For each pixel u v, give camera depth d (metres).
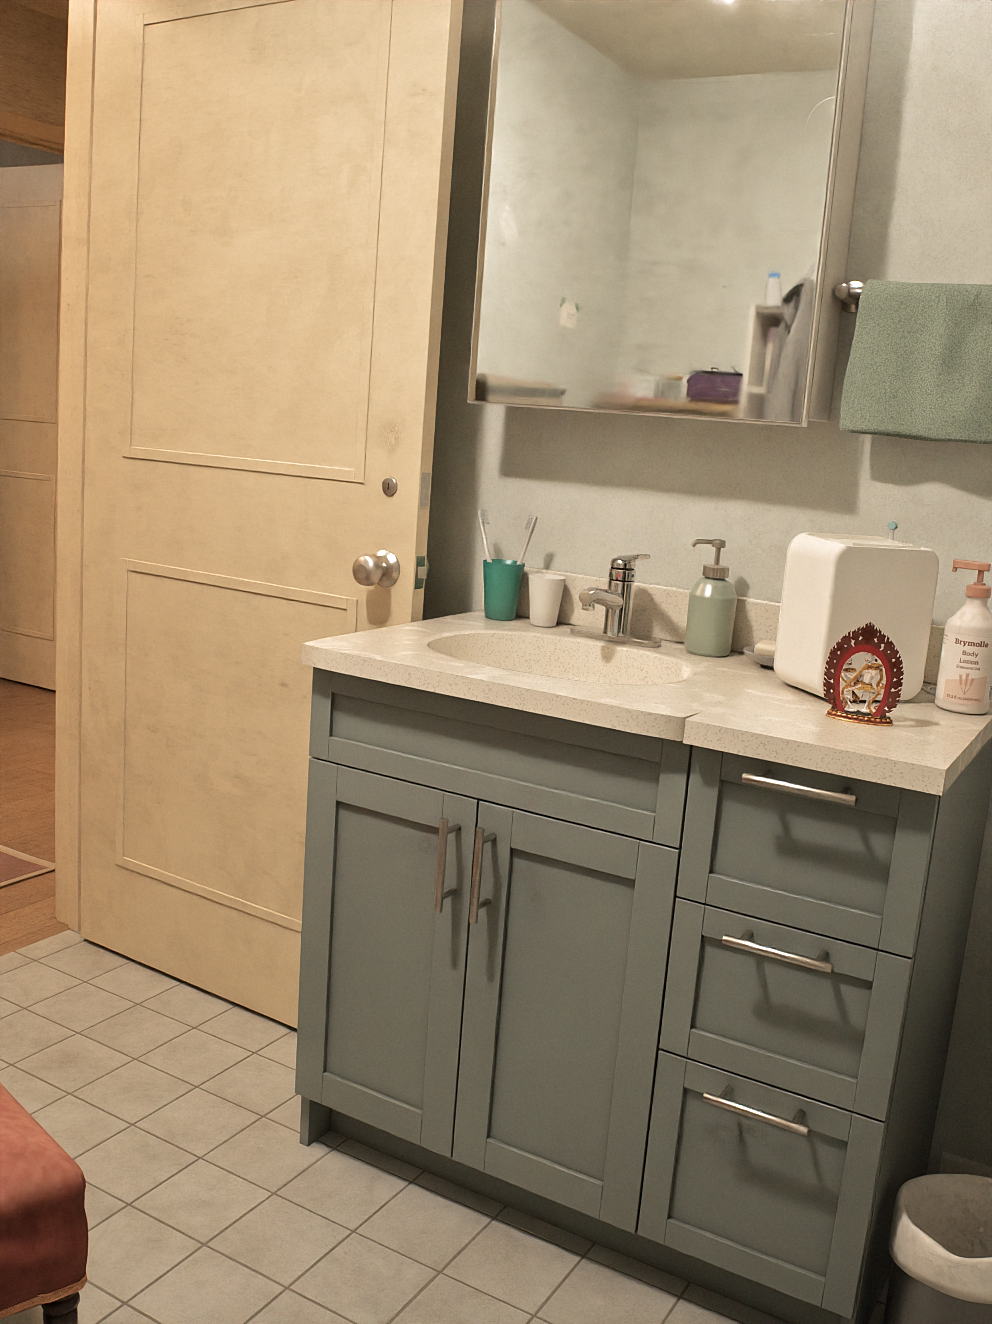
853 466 1.883
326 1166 1.926
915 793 1.393
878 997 1.445
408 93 1.946
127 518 2.410
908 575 1.646
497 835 1.687
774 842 1.495
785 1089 1.526
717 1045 1.559
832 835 1.457
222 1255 1.699
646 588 2.063
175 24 2.193
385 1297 1.641
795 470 1.929
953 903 1.661
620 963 1.624
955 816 1.534
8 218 4.619
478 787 1.693
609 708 1.543
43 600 4.791
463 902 1.730
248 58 2.112
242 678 2.294
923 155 1.772
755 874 1.513
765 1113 1.494
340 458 2.108
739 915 1.522
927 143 1.767
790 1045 1.517
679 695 1.628
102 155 2.332
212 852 2.395
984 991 1.881
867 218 1.824
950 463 1.810
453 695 1.659
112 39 2.282
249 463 2.216
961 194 1.753
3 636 4.930
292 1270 1.679
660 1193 1.629
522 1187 1.742
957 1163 1.927
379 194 1.996
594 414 2.091
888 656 1.524
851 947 1.454
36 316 4.613
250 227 2.154
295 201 2.094
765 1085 1.533
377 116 1.979
